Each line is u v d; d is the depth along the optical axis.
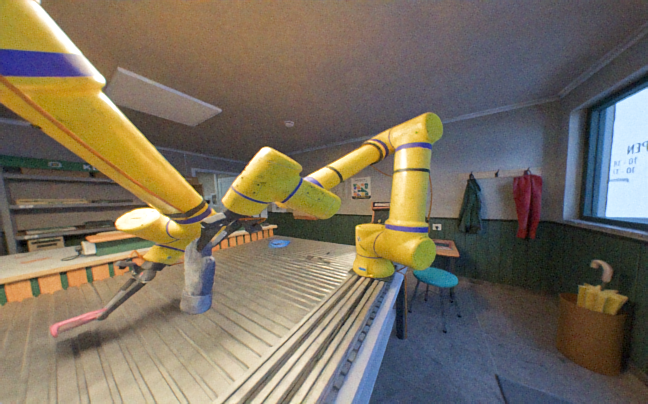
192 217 0.451
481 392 0.846
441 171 1.953
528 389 0.850
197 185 2.817
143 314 0.595
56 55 0.197
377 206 2.032
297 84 1.248
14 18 0.170
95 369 0.393
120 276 0.885
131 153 0.294
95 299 0.679
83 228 1.913
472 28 0.857
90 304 0.646
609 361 0.902
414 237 0.591
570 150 1.372
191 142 2.431
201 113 1.583
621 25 0.859
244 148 2.771
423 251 0.587
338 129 2.086
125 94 1.280
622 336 0.892
